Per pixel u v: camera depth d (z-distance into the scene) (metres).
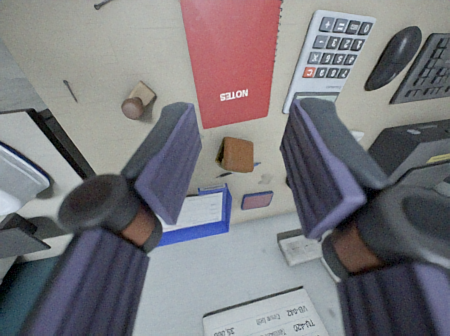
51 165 0.356
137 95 0.262
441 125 0.454
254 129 0.373
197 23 0.226
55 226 0.478
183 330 0.415
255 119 0.356
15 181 0.308
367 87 0.364
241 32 0.243
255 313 0.428
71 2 0.197
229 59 0.262
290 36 0.270
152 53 0.246
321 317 0.424
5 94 0.457
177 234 0.531
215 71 0.269
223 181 0.465
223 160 0.365
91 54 0.232
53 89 0.249
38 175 0.350
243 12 0.229
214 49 0.250
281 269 0.513
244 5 0.225
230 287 0.481
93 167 0.349
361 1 0.258
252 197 0.527
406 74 0.363
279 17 0.250
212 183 0.461
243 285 0.484
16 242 0.382
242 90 0.299
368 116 0.421
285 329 0.403
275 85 0.317
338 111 0.390
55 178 0.378
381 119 0.438
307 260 0.515
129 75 0.257
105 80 0.255
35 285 0.503
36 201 0.408
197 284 0.490
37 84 0.241
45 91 0.248
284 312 0.428
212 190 0.451
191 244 0.586
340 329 0.406
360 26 0.268
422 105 0.436
